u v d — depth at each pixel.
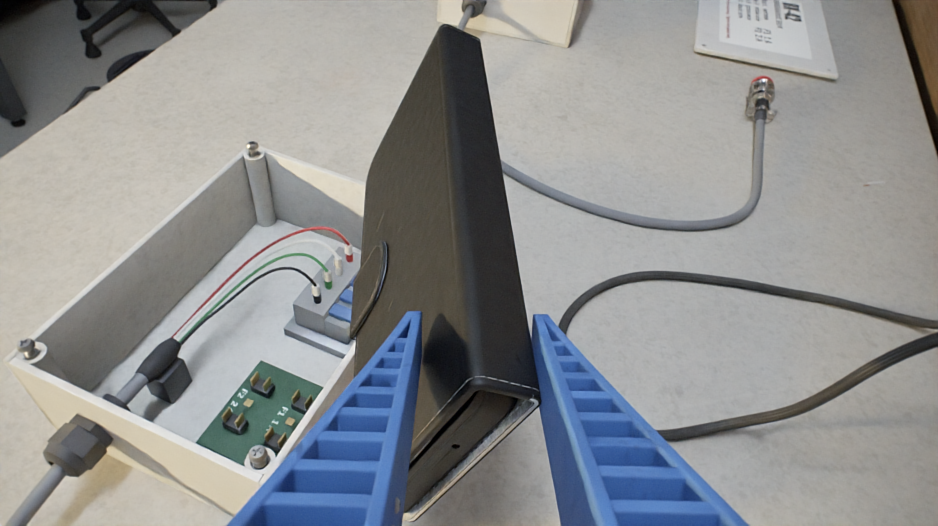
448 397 0.155
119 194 0.495
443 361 0.164
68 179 0.502
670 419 0.394
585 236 0.500
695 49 0.710
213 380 0.385
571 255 0.485
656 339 0.435
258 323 0.416
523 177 0.533
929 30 0.748
